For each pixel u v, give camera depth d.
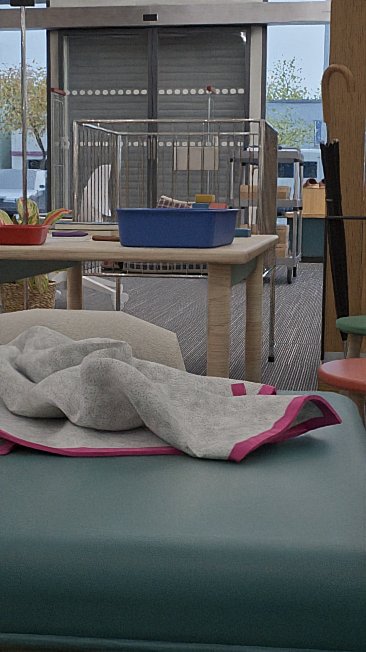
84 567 0.371
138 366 0.593
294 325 4.484
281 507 0.418
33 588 0.371
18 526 0.391
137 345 1.332
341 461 0.493
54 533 0.385
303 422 0.547
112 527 0.391
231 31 9.366
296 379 3.138
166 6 9.337
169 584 0.367
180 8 9.317
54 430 0.539
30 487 0.443
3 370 0.559
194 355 3.598
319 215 8.819
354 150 2.945
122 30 9.539
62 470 0.472
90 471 0.470
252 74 9.448
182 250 1.750
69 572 0.371
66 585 0.371
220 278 1.777
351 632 0.360
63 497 0.429
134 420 0.531
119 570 0.370
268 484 0.452
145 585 0.368
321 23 9.209
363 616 0.359
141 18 9.391
